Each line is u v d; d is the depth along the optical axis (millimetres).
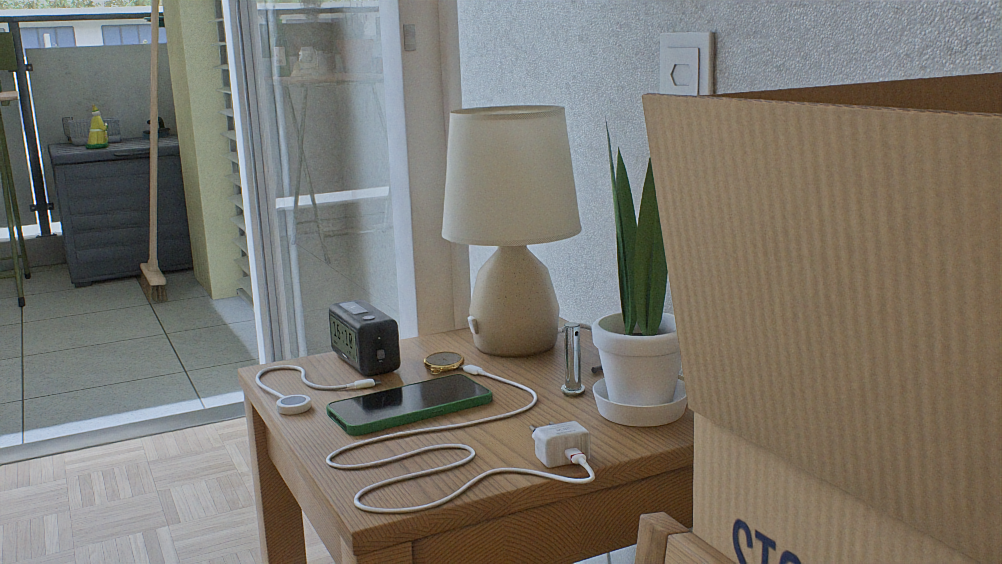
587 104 1187
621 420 868
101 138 3543
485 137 991
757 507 447
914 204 310
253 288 2160
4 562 1656
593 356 1058
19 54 3787
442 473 789
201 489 1899
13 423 2281
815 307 369
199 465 2009
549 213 1008
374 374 1020
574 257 1271
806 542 420
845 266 347
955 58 711
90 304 3331
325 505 764
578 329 934
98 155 3494
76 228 3521
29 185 3911
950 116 287
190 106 3172
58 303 3362
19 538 1736
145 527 1757
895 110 305
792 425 405
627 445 827
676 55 998
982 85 548
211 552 1661
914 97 526
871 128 316
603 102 1154
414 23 1117
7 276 3324
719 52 950
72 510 1834
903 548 370
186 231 3693
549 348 1081
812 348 378
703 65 964
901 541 370
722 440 464
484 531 768
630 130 1110
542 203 1002
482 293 1065
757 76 905
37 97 3859
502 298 1050
